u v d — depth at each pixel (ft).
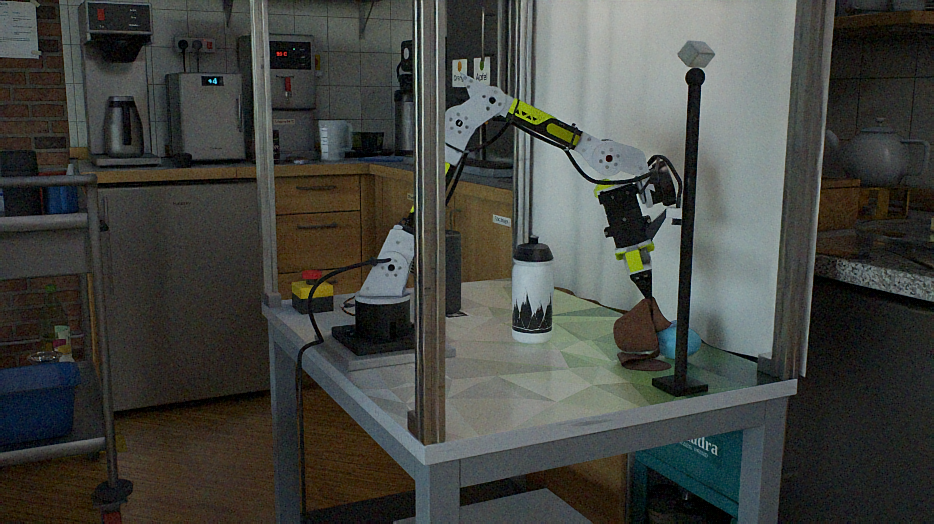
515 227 6.890
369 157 11.719
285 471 6.236
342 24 12.925
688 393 4.242
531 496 5.860
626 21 5.632
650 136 5.501
